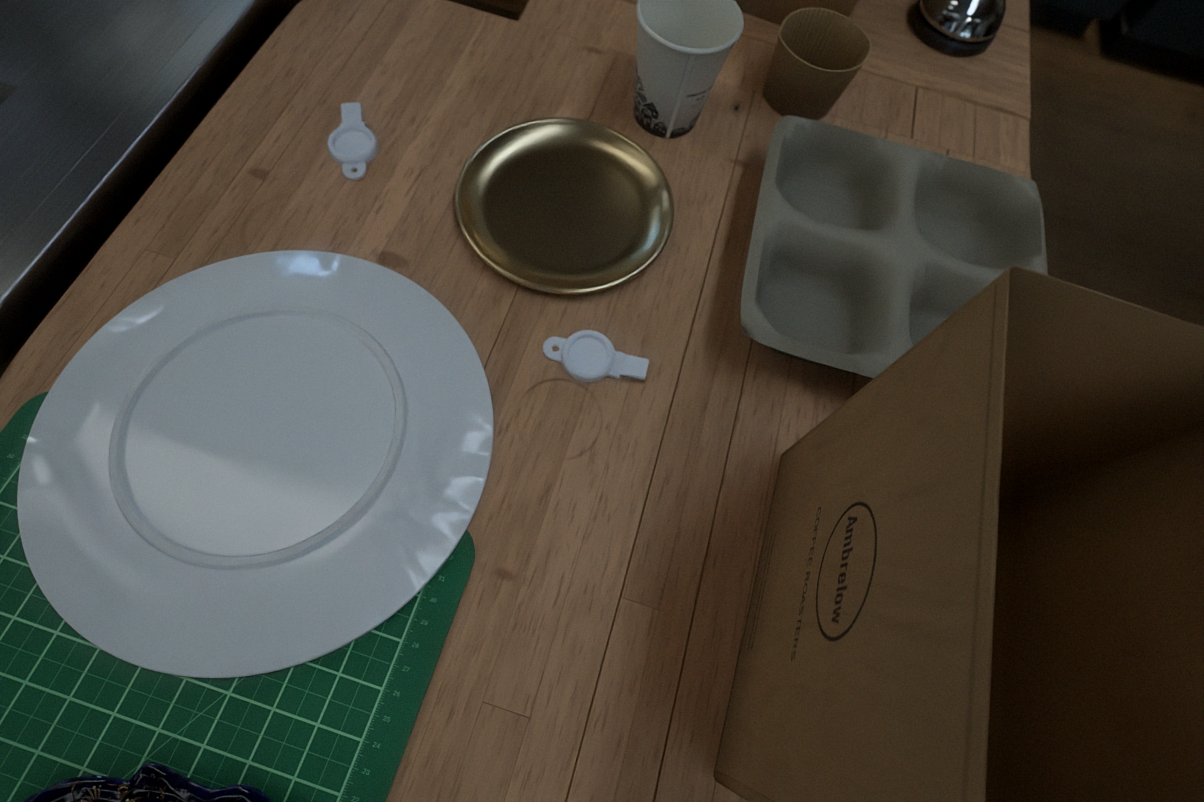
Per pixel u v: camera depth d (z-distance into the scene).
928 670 0.186
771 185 0.454
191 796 0.291
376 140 0.486
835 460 0.315
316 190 0.469
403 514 0.363
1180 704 0.233
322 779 0.316
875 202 0.489
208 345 0.395
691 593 0.373
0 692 0.319
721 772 0.323
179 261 0.433
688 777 0.334
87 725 0.316
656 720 0.344
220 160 0.472
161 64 0.511
